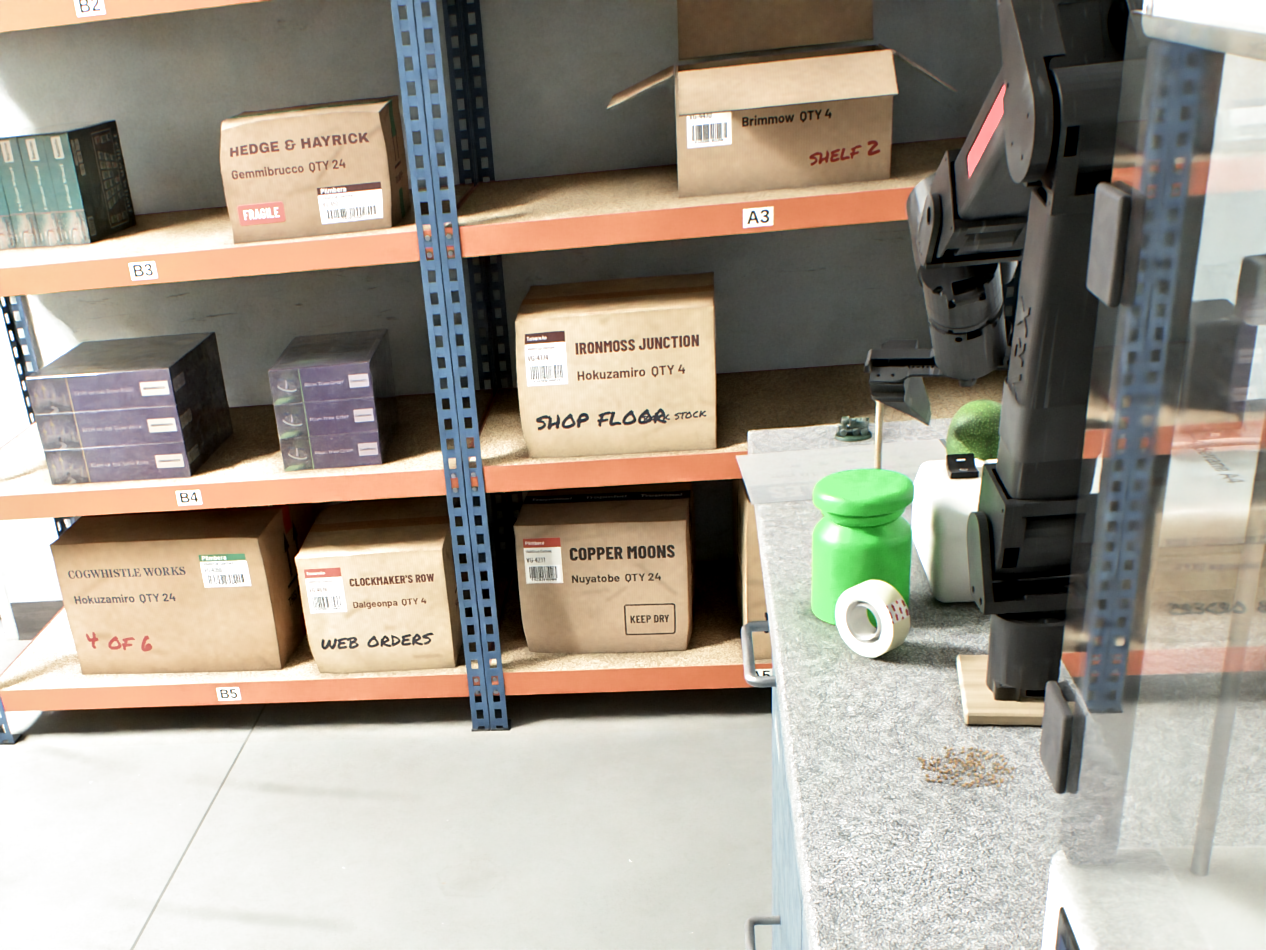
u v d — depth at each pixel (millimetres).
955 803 897
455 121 2935
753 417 2803
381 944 2362
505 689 2928
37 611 3642
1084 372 875
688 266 3027
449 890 2479
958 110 2817
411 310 3150
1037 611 960
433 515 3013
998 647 980
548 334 2600
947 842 860
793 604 1185
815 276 3002
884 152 2455
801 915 1294
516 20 2846
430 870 2541
